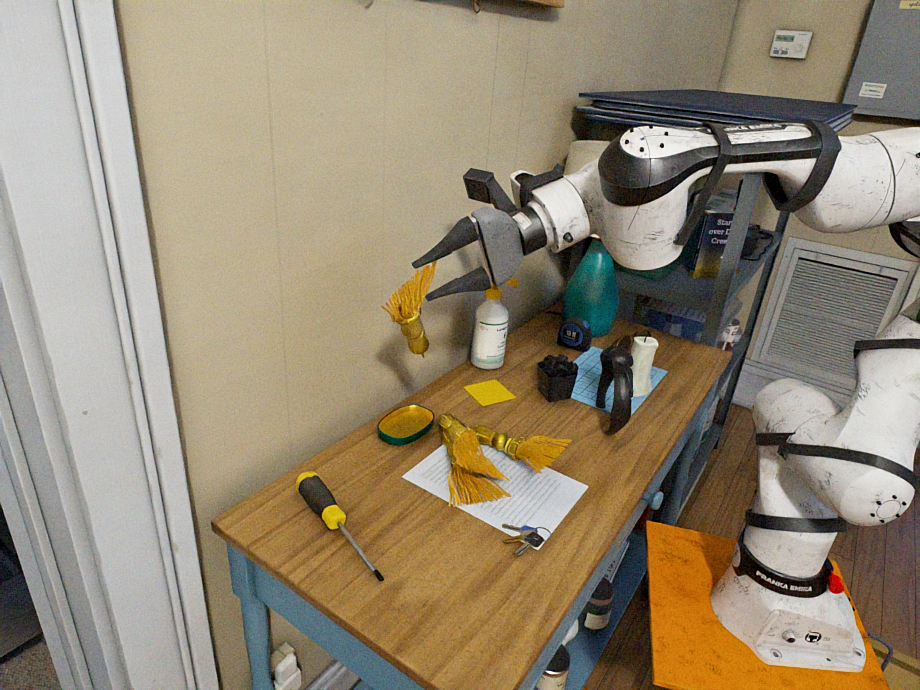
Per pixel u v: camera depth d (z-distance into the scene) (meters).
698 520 2.056
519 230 0.765
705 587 1.020
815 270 2.430
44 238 0.551
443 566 0.771
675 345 1.426
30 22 0.494
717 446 2.450
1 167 0.509
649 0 1.584
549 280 1.592
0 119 0.497
